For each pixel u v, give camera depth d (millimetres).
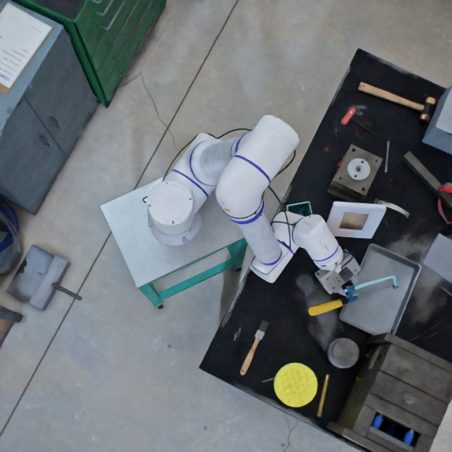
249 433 3304
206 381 3354
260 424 3313
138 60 3697
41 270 3460
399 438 2372
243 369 2494
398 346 2237
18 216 3518
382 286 2569
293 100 3655
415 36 3735
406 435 2199
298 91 3665
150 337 3396
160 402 3332
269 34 3732
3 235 3491
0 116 2679
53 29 2756
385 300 2558
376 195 2642
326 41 3726
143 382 3351
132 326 3406
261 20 3749
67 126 3315
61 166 3493
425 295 2564
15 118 2741
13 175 2982
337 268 2299
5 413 3317
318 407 2479
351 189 2482
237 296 2560
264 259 2232
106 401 3332
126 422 3312
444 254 2586
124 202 2628
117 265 3469
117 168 3573
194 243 2597
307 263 2587
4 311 3110
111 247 3487
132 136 3609
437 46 3723
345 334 2533
